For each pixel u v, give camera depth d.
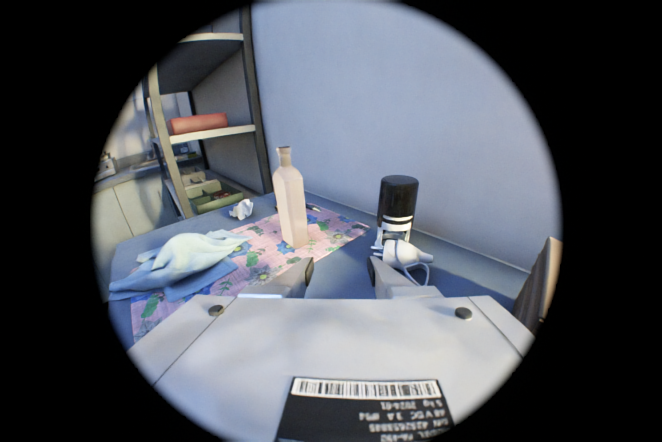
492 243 0.279
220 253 0.301
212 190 0.863
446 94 0.256
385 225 0.289
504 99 0.206
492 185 0.255
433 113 0.278
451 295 0.228
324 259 0.301
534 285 0.145
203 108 1.062
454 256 0.291
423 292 0.093
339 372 0.050
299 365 0.053
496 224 0.267
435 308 0.075
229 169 1.050
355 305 0.081
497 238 0.272
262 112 0.617
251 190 0.873
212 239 0.315
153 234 0.394
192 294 0.244
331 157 0.467
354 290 0.245
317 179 0.533
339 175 0.468
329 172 0.490
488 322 0.064
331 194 0.513
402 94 0.300
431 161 0.307
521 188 0.229
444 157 0.291
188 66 0.640
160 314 0.215
